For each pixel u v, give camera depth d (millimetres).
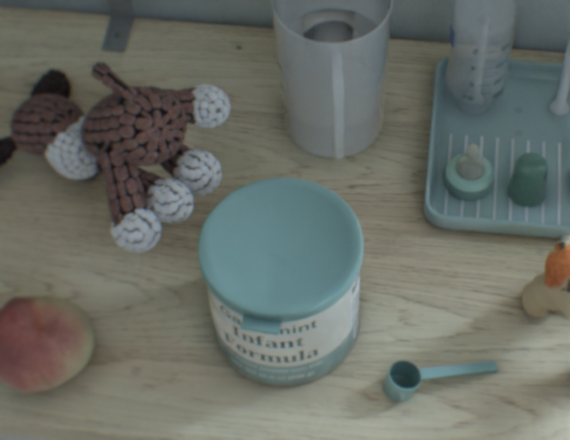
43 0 1317
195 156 1083
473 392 1059
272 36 1293
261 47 1284
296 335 984
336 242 993
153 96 1034
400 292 1115
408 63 1278
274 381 1045
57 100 1132
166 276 1116
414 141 1218
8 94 1234
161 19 1327
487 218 1159
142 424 1031
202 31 1294
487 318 1102
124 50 1272
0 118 1216
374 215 1164
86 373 1057
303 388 1056
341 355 1056
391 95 1251
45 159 1189
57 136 1121
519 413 1049
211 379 1057
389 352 1079
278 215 1006
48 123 1115
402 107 1243
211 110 1077
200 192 1084
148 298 1102
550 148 1211
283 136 1216
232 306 958
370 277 1123
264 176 1186
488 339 1090
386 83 1261
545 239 1155
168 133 1040
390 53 1285
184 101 1077
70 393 1045
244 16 1313
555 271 1032
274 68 1267
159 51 1275
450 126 1223
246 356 1024
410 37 1319
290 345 996
